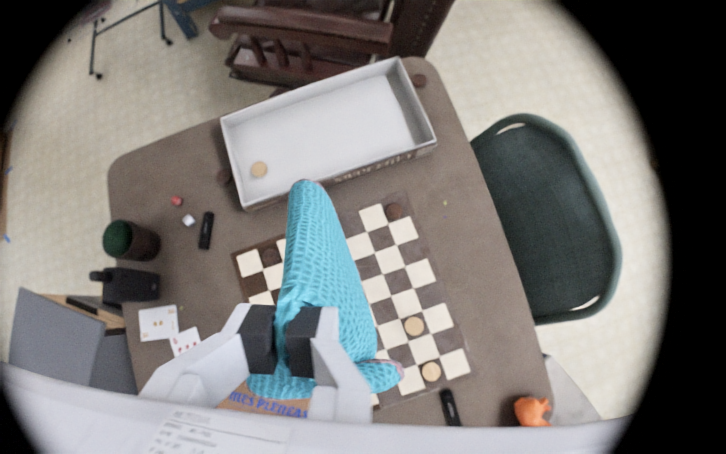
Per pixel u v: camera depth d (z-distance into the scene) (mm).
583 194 499
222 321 576
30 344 621
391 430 53
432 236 551
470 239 542
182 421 55
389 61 566
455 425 495
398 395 519
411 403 517
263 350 93
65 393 61
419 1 600
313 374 95
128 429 53
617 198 1178
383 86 597
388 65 576
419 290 538
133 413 57
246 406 545
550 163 531
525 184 583
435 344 523
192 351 83
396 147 576
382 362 152
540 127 516
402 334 532
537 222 582
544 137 522
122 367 688
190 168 629
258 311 99
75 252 1461
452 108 579
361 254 559
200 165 627
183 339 580
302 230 149
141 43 1603
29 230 1527
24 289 643
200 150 632
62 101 1630
